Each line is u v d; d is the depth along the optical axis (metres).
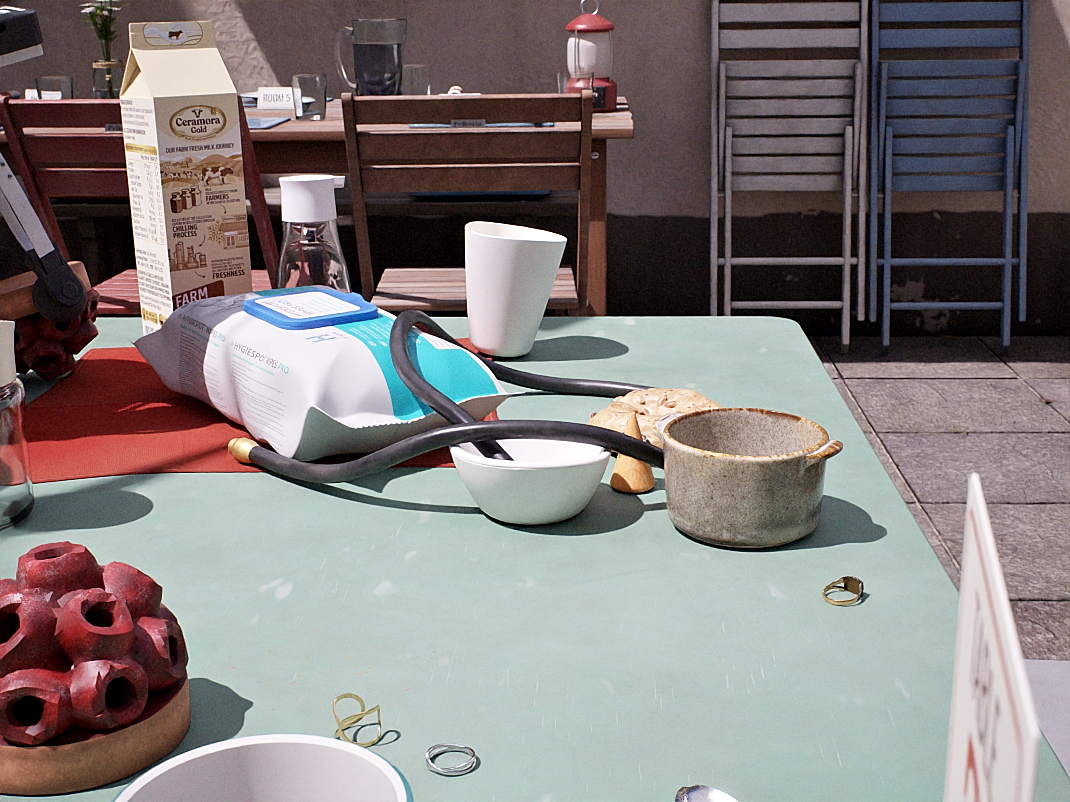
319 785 0.404
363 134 2.495
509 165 2.550
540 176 2.560
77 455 0.937
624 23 4.038
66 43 4.116
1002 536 2.723
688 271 4.230
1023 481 3.016
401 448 0.814
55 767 0.542
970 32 3.949
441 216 4.213
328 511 0.834
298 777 0.404
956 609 0.696
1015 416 3.459
